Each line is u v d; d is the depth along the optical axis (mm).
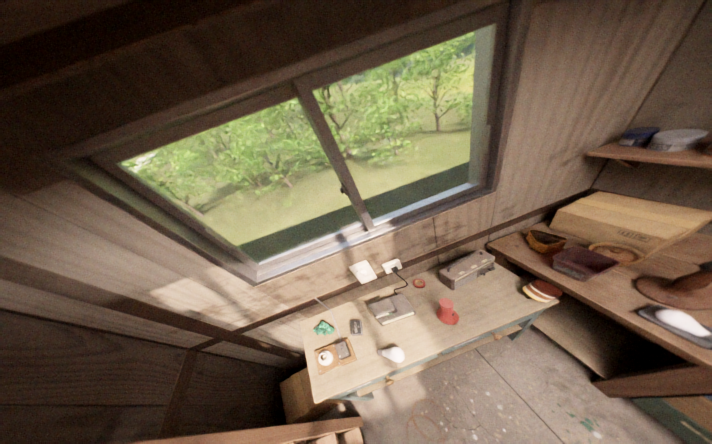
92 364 638
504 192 827
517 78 530
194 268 642
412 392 1182
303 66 395
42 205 424
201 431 784
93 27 298
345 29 376
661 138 638
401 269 996
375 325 912
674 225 696
